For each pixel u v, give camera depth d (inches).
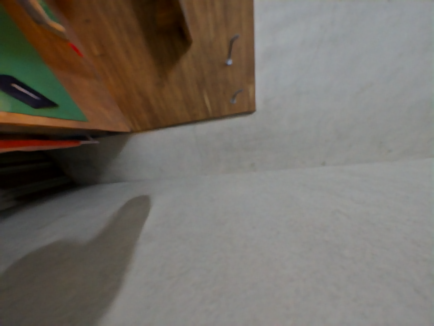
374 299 4.53
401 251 5.98
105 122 15.12
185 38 12.55
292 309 4.56
